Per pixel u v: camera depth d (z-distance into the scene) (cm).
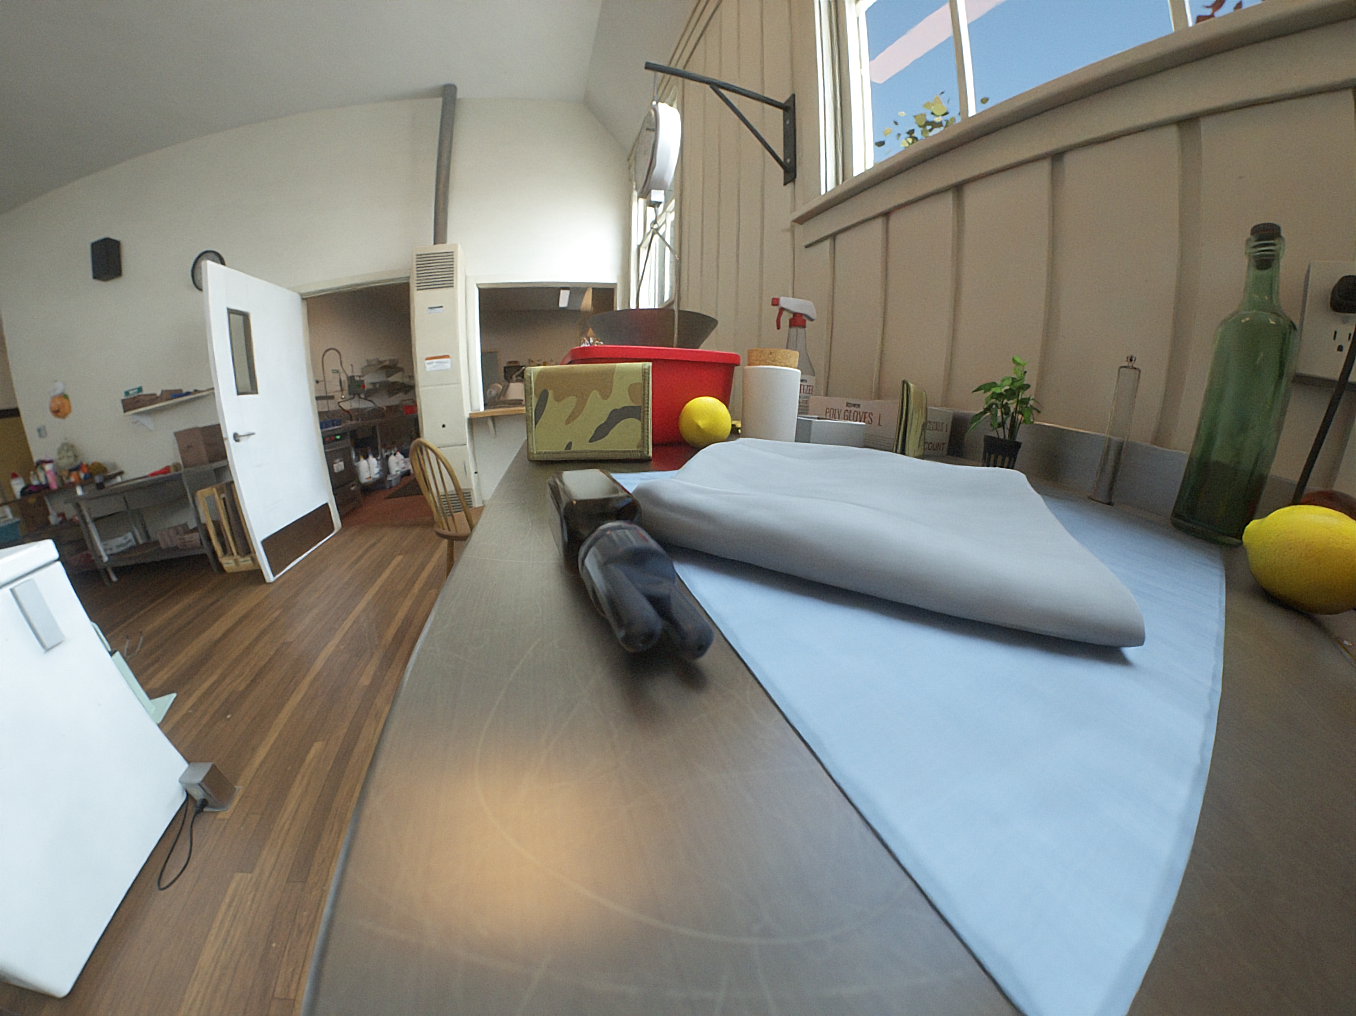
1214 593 10.0
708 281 141.3
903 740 6.3
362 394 421.6
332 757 80.3
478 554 14.5
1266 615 7.7
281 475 185.7
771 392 42.6
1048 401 41.2
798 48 60.3
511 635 9.6
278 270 170.1
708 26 93.8
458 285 216.1
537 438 34.1
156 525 178.2
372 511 316.9
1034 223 34.1
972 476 17.6
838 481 19.6
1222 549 16.4
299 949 34.4
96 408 122.0
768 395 42.8
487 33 118.2
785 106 70.8
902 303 61.5
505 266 240.5
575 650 9.2
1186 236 17.9
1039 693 6.9
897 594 10.5
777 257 95.9
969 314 49.1
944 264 50.6
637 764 6.1
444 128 167.5
